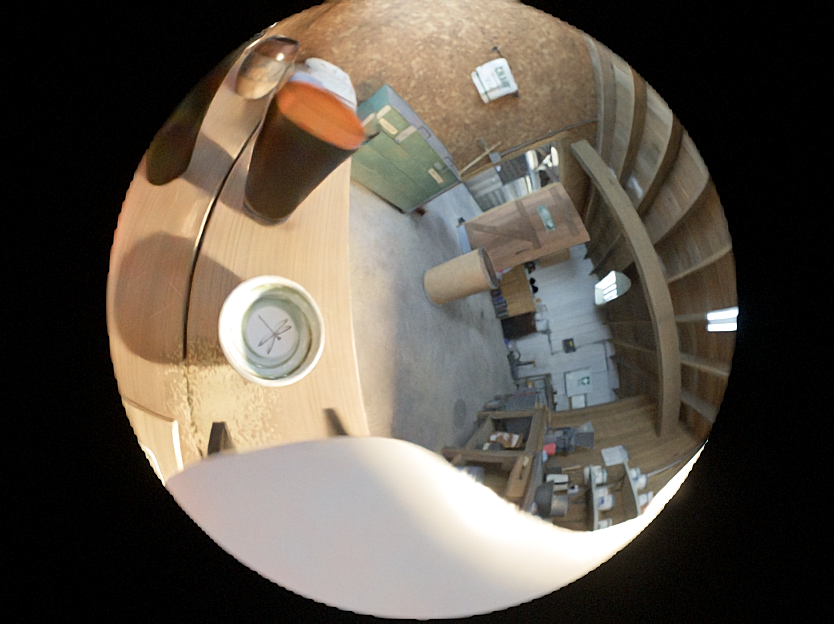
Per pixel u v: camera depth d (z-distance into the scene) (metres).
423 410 1.440
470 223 3.264
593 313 3.502
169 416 0.052
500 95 1.035
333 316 0.211
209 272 0.109
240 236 0.137
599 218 2.383
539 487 0.734
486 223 3.097
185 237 0.089
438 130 1.478
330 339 0.200
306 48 0.461
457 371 2.057
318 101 0.088
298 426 0.142
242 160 0.135
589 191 2.315
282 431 0.128
